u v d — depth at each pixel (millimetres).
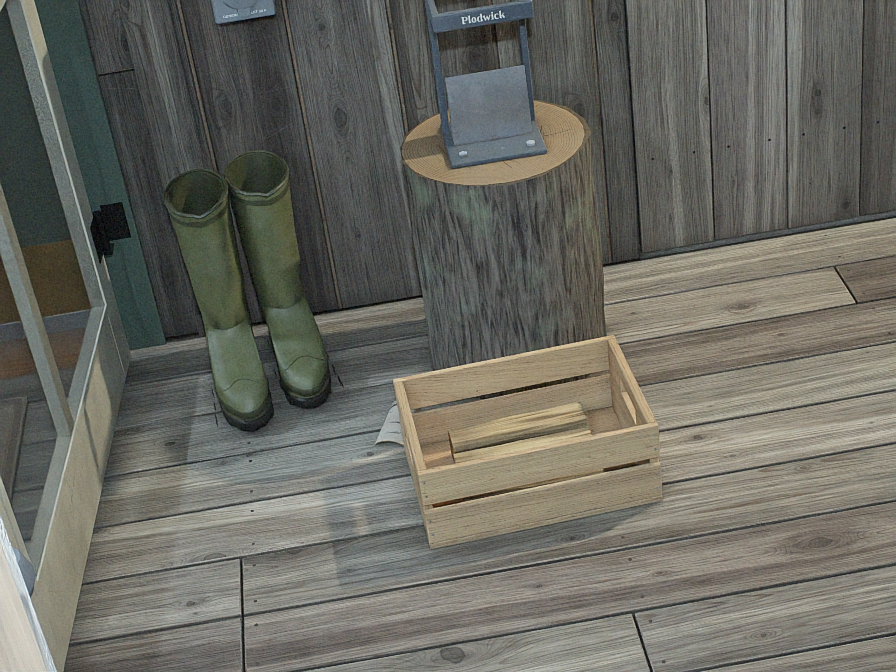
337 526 2735
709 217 3303
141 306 3228
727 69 3126
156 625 2581
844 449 2742
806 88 3169
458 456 2747
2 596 179
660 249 3330
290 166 3126
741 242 3349
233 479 2880
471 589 2565
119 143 3054
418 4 2976
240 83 3020
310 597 2594
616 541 2618
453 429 2813
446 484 2590
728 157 3232
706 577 2522
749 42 3100
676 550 2582
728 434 2815
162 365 3220
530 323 2868
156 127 3025
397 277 3289
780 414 2844
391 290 3304
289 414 3026
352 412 3007
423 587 2582
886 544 2533
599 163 3204
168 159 3063
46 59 2853
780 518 2615
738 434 2812
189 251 2954
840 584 2472
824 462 2720
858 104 3203
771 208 3309
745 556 2551
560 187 2769
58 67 2934
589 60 3080
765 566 2526
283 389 3055
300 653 2490
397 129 3109
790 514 2620
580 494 2651
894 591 2444
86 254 2977
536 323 2873
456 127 2819
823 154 3255
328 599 2587
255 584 2636
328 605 2573
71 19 2888
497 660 2427
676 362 3015
